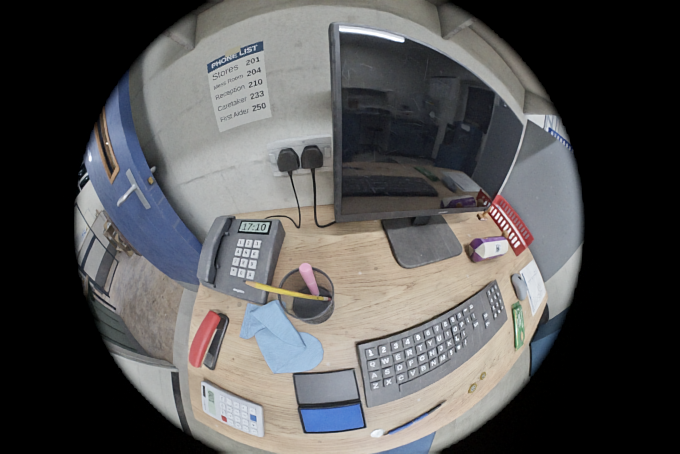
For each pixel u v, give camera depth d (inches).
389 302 9.92
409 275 11.35
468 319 6.69
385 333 8.23
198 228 19.66
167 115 5.99
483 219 15.09
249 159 13.11
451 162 7.24
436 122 5.41
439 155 6.96
